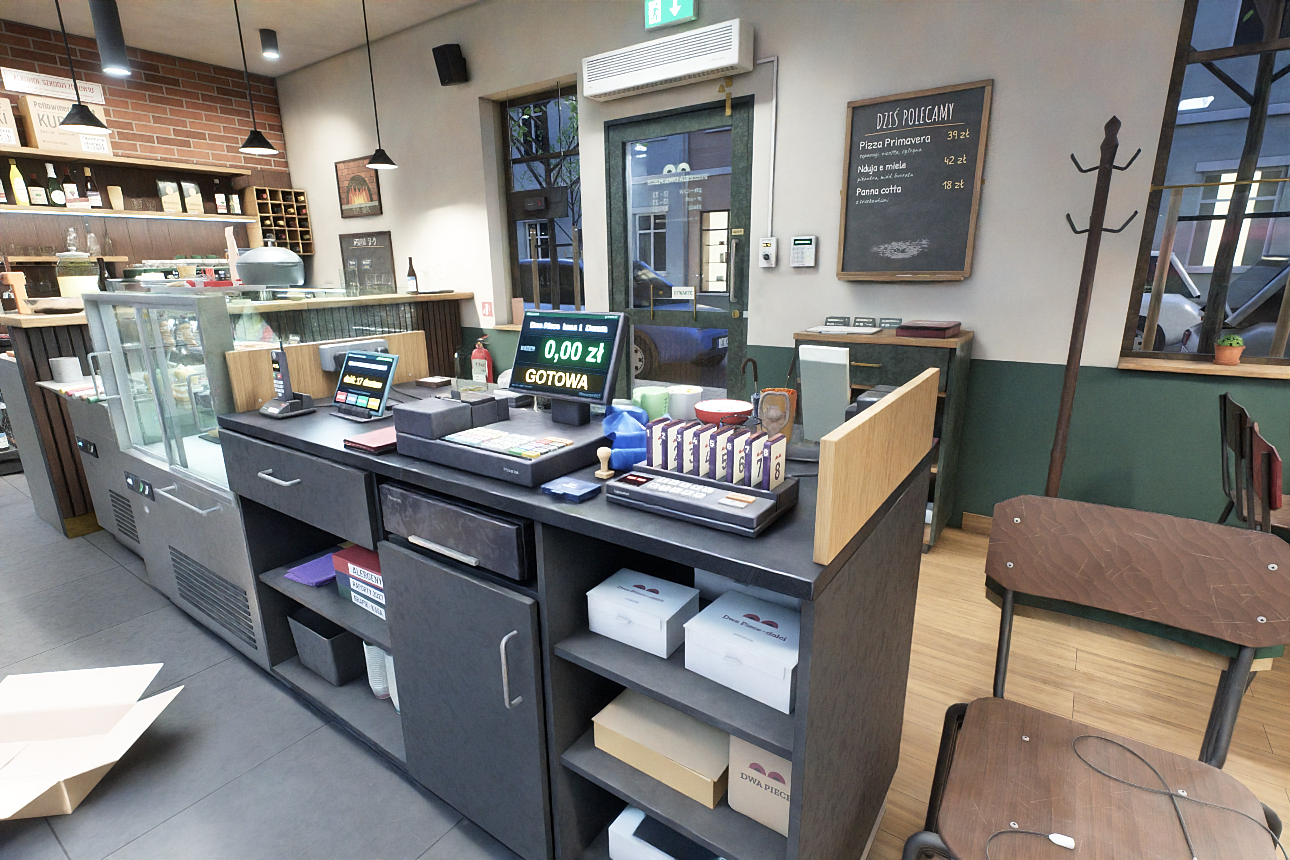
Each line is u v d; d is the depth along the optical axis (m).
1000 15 2.605
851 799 1.148
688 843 1.239
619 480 1.046
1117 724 1.810
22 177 4.505
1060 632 2.258
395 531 1.317
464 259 4.818
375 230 5.385
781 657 0.956
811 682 0.832
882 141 2.955
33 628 2.400
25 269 4.583
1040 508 1.091
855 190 3.071
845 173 3.071
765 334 3.522
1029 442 2.887
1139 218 2.493
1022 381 2.850
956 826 0.890
